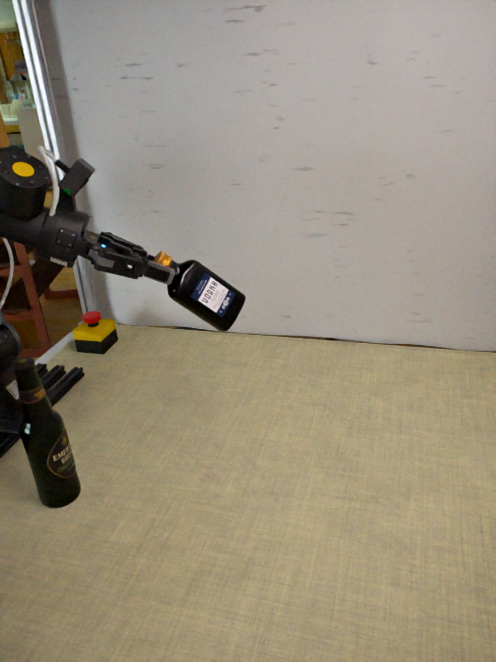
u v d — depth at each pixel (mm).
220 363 1138
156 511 778
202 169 1105
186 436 927
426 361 1091
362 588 647
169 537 735
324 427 924
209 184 1116
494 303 1064
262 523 746
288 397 1010
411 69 924
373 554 689
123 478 844
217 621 622
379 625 605
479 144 944
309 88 986
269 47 970
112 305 1330
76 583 680
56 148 1135
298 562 685
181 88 1045
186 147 1095
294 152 1044
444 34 891
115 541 735
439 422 916
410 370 1065
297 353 1154
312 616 619
